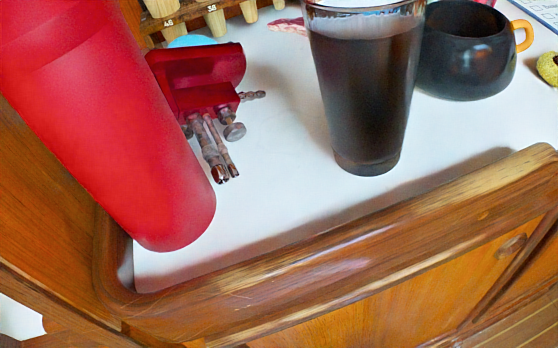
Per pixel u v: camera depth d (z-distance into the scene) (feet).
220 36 1.473
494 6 1.359
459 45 0.875
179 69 1.010
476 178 0.699
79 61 0.475
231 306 0.700
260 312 0.767
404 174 0.872
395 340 1.645
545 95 0.954
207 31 1.654
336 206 0.851
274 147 1.026
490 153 0.858
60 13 0.422
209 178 0.995
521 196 0.781
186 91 1.001
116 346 0.815
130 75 0.563
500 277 1.431
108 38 0.505
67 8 0.427
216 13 1.385
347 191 0.873
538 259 1.529
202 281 0.672
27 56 0.424
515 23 0.910
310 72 1.245
